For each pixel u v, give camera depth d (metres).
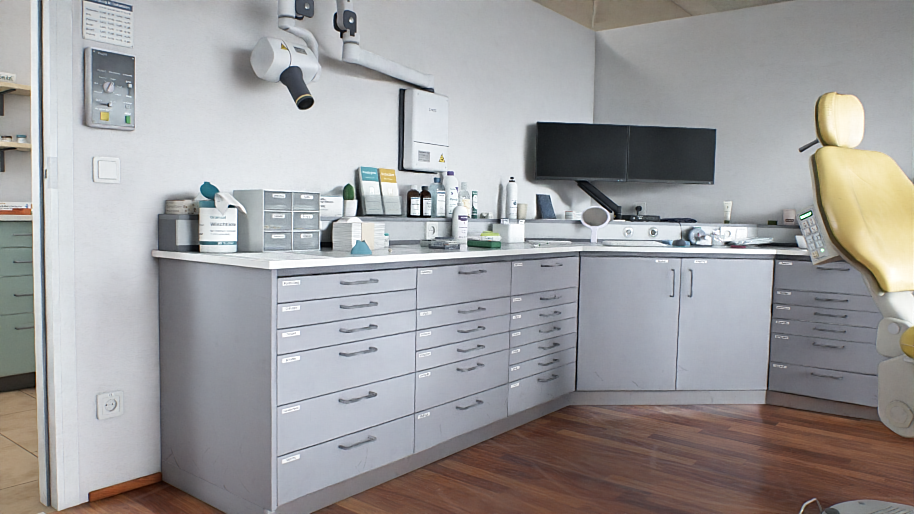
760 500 2.246
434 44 3.306
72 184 2.034
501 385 2.812
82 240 2.072
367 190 2.929
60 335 2.031
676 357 3.348
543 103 4.122
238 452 2.013
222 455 2.067
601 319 3.303
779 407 3.386
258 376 1.935
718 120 4.115
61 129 2.000
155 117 2.232
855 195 1.988
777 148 3.912
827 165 1.997
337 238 2.419
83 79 2.046
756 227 3.884
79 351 2.083
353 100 2.915
